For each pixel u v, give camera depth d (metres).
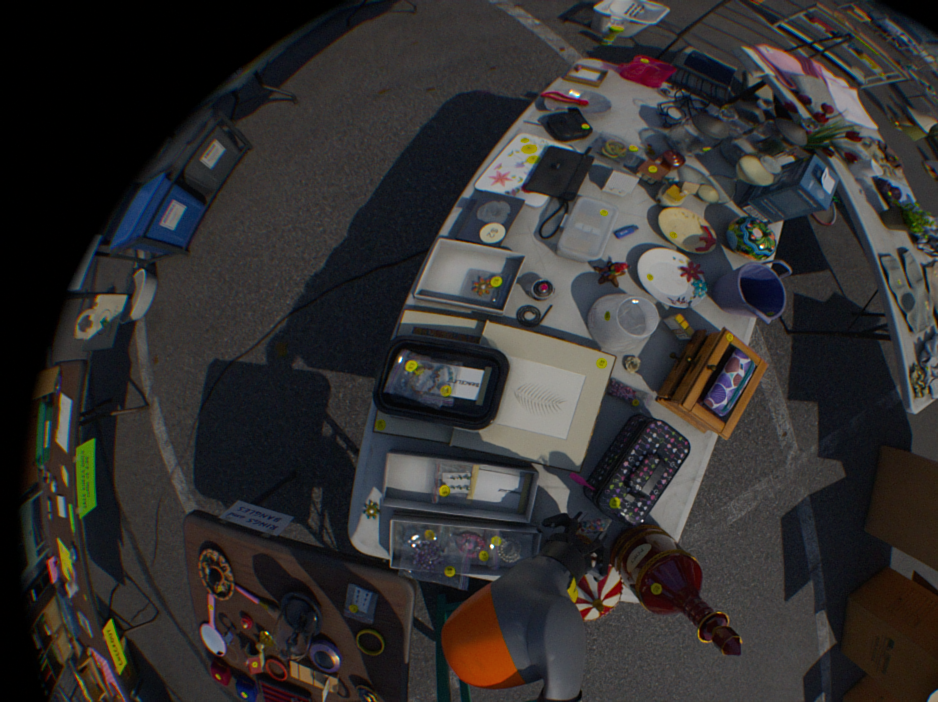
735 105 0.485
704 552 2.010
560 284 0.719
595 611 0.788
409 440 0.732
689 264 0.758
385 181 0.896
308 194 0.747
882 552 2.654
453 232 0.598
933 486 1.853
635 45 0.731
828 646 2.796
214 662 0.629
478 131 0.916
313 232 0.869
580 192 0.640
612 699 2.169
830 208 1.534
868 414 2.121
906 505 2.073
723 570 2.095
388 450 0.723
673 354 0.811
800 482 2.082
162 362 0.662
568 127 0.520
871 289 1.824
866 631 2.498
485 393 0.699
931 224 0.701
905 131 1.272
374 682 0.874
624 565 0.889
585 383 0.766
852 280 1.758
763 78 0.535
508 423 0.746
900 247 0.946
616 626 1.989
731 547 2.060
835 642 2.819
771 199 0.644
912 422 2.331
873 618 2.389
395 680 0.894
